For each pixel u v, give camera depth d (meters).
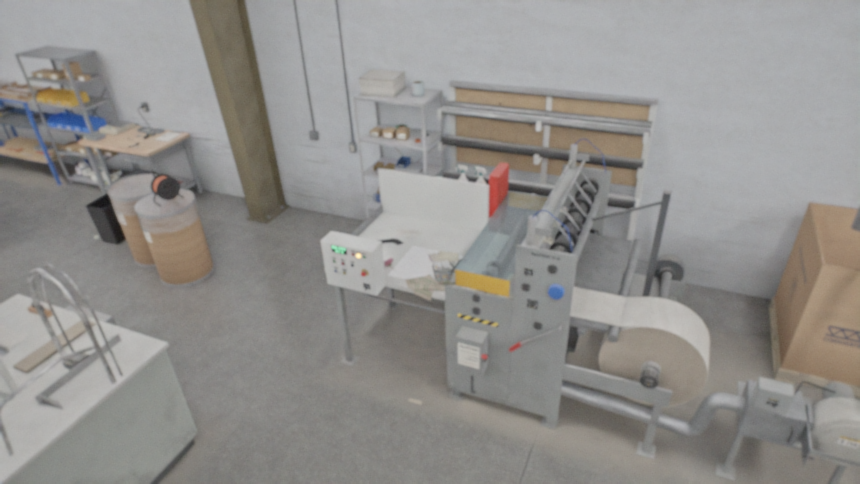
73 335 3.862
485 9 5.203
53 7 7.375
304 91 6.472
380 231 4.904
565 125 5.038
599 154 5.216
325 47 6.072
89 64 7.650
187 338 5.363
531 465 4.068
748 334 5.124
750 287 5.549
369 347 5.165
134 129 7.659
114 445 3.603
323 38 6.026
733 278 5.571
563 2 4.911
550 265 3.573
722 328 5.203
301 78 6.398
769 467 3.984
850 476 3.902
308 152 6.909
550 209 3.984
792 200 4.989
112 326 3.960
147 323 5.572
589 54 5.043
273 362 5.049
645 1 4.659
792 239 5.158
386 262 4.383
